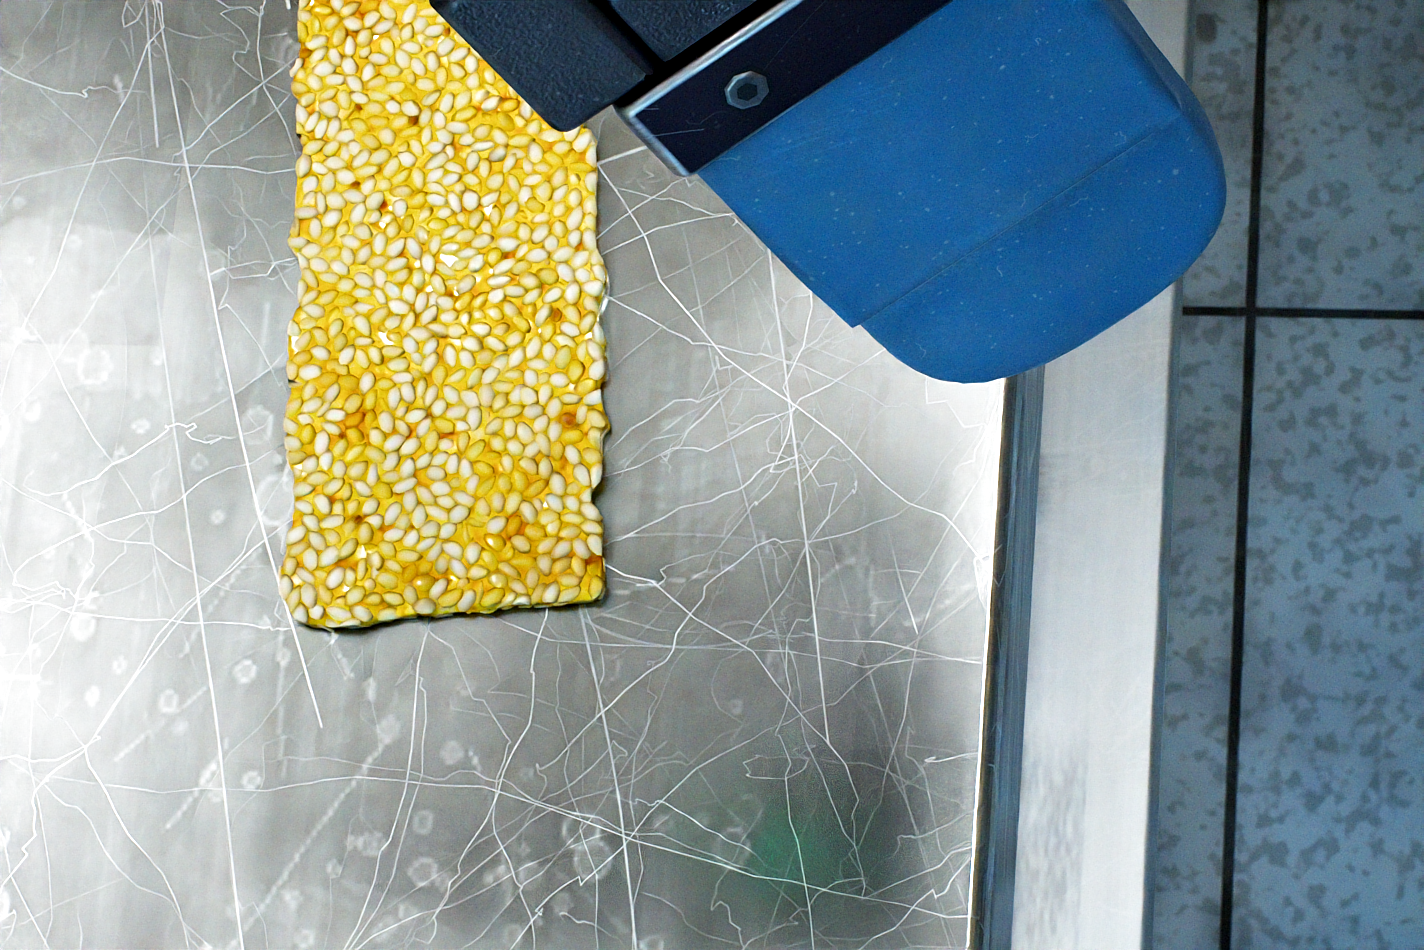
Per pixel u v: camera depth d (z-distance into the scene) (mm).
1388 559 1401
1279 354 1432
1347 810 1373
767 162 391
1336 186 1450
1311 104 1462
